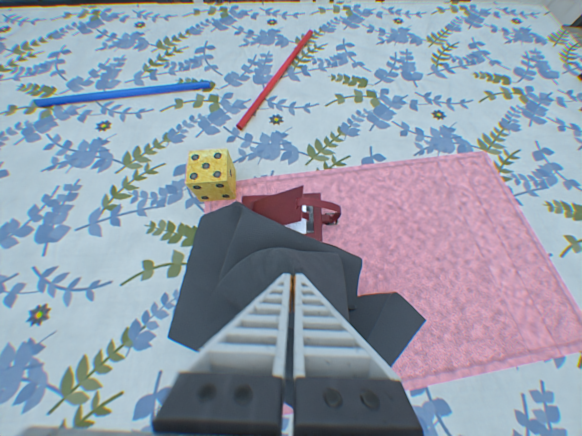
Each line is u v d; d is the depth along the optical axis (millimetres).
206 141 365
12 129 368
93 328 257
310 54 457
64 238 297
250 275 205
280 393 59
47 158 346
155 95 404
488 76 443
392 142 372
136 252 292
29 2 659
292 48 464
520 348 254
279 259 153
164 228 306
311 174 340
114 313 263
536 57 471
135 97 401
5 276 277
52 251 290
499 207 325
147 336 255
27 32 471
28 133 365
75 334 254
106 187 329
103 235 300
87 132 368
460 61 459
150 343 252
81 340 252
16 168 338
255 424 52
